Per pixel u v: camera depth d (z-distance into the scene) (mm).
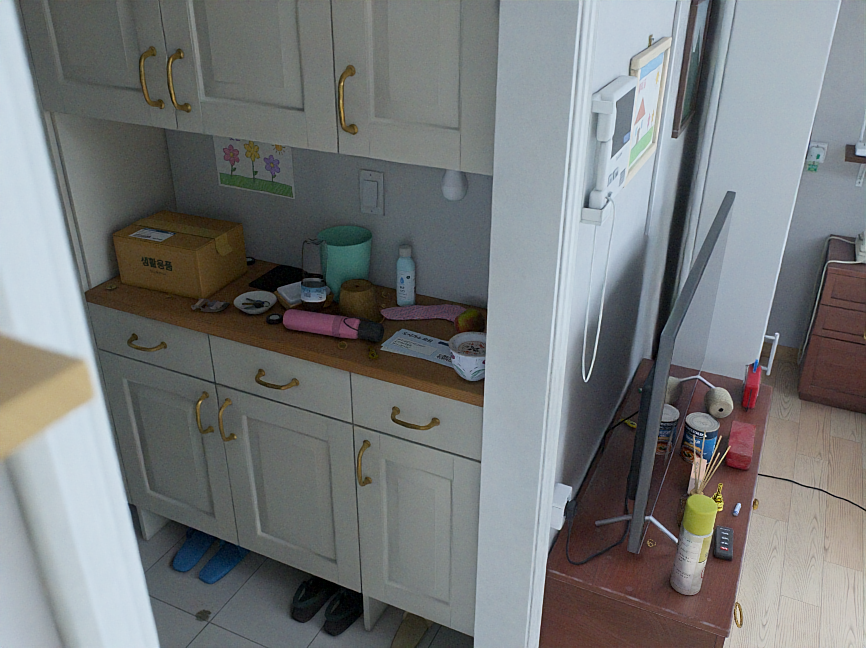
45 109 1864
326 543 2100
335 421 1881
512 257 1404
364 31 1422
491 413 1574
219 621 2235
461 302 2030
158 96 1696
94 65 1740
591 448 2119
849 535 2555
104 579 482
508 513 1668
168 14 1594
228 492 2187
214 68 1602
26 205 385
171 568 2413
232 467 2132
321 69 1493
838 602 2308
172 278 2040
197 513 2297
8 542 431
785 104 2303
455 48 1368
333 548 2102
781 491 2746
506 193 1356
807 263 3334
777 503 2691
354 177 2011
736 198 2475
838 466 2871
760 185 2428
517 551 1703
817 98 2262
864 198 3134
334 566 2120
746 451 2114
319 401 1876
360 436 1866
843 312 2991
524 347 1474
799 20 2199
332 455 1937
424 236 1994
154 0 1594
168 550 2481
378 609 2229
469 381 1693
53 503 429
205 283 2025
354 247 1929
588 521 1943
